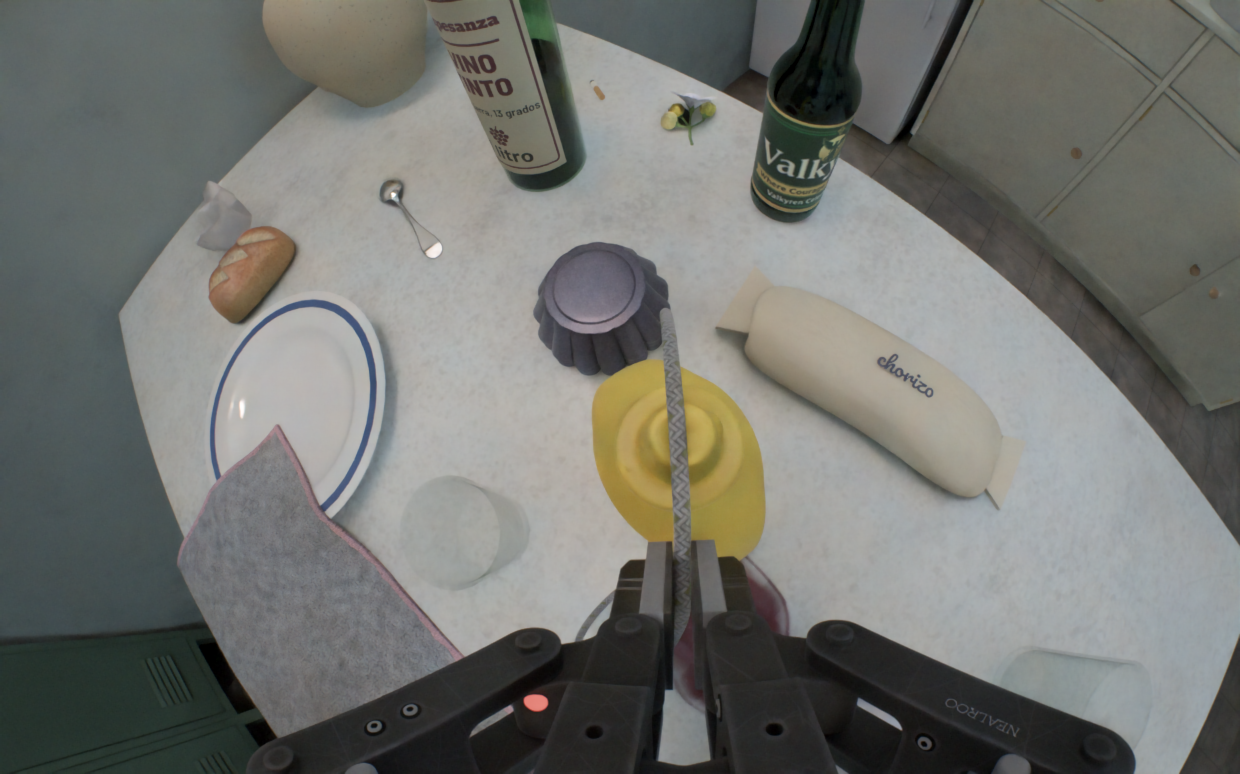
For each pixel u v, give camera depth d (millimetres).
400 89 455
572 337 298
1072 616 232
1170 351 843
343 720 54
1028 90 781
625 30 899
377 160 430
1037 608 240
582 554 294
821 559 276
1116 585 230
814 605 268
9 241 256
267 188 448
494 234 379
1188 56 395
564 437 319
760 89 1379
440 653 276
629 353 308
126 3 239
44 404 380
